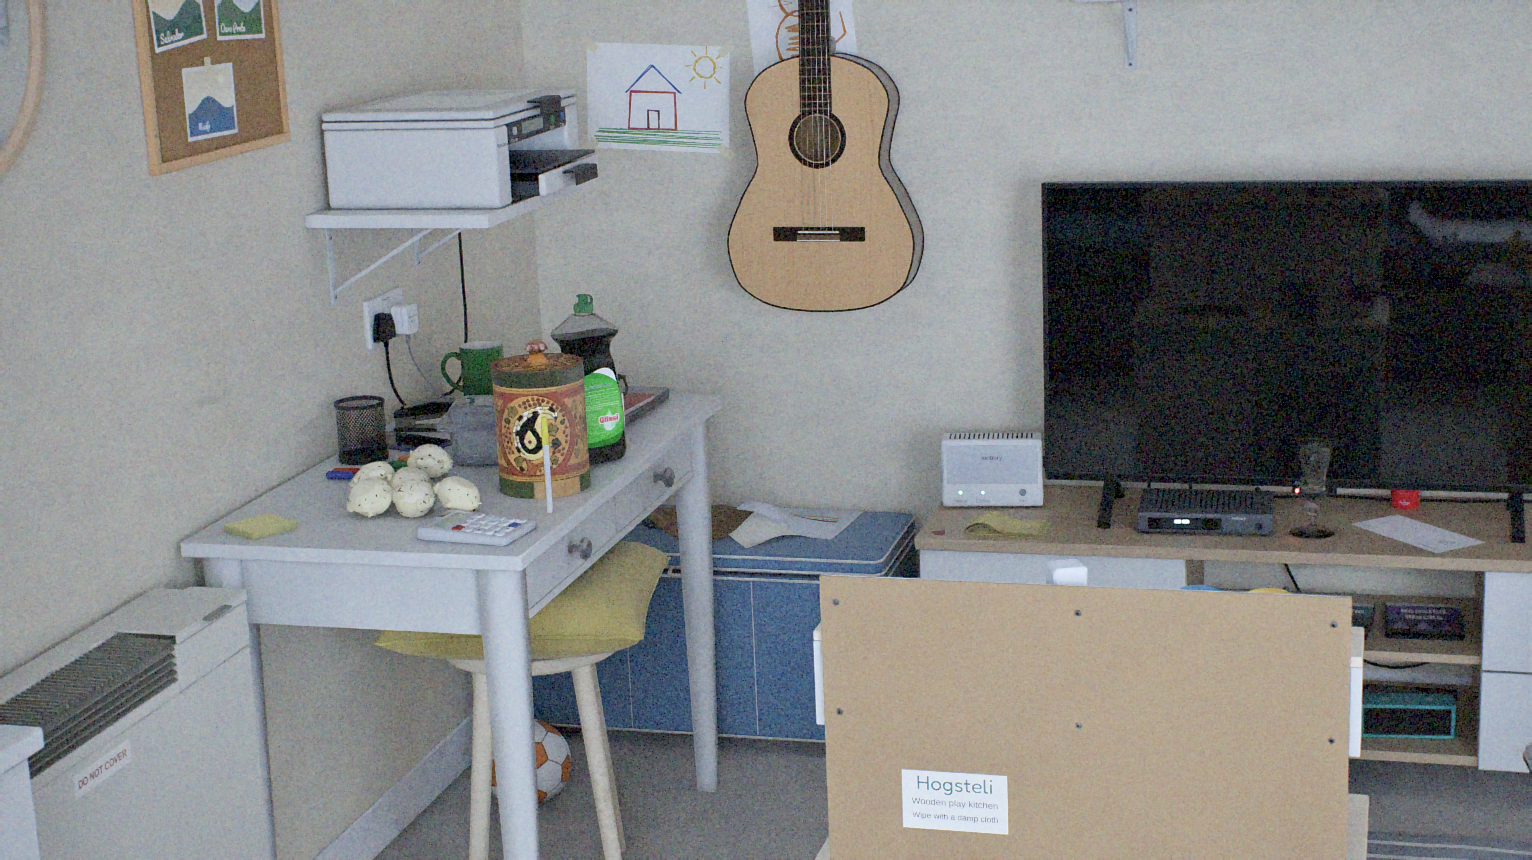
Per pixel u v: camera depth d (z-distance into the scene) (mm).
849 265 4338
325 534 3296
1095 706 2486
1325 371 4077
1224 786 2469
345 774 3869
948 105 4368
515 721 3239
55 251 2995
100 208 3096
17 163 2908
